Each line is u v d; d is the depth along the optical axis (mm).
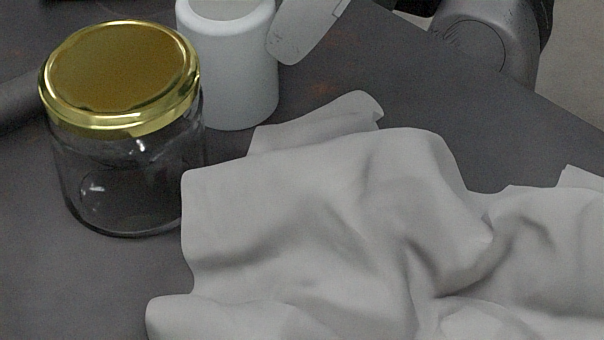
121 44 618
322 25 528
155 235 648
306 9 526
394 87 728
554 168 679
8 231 651
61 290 622
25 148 697
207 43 654
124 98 589
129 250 641
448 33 949
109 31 626
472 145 693
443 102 718
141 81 597
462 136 698
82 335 602
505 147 691
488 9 934
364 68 741
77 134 587
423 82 731
